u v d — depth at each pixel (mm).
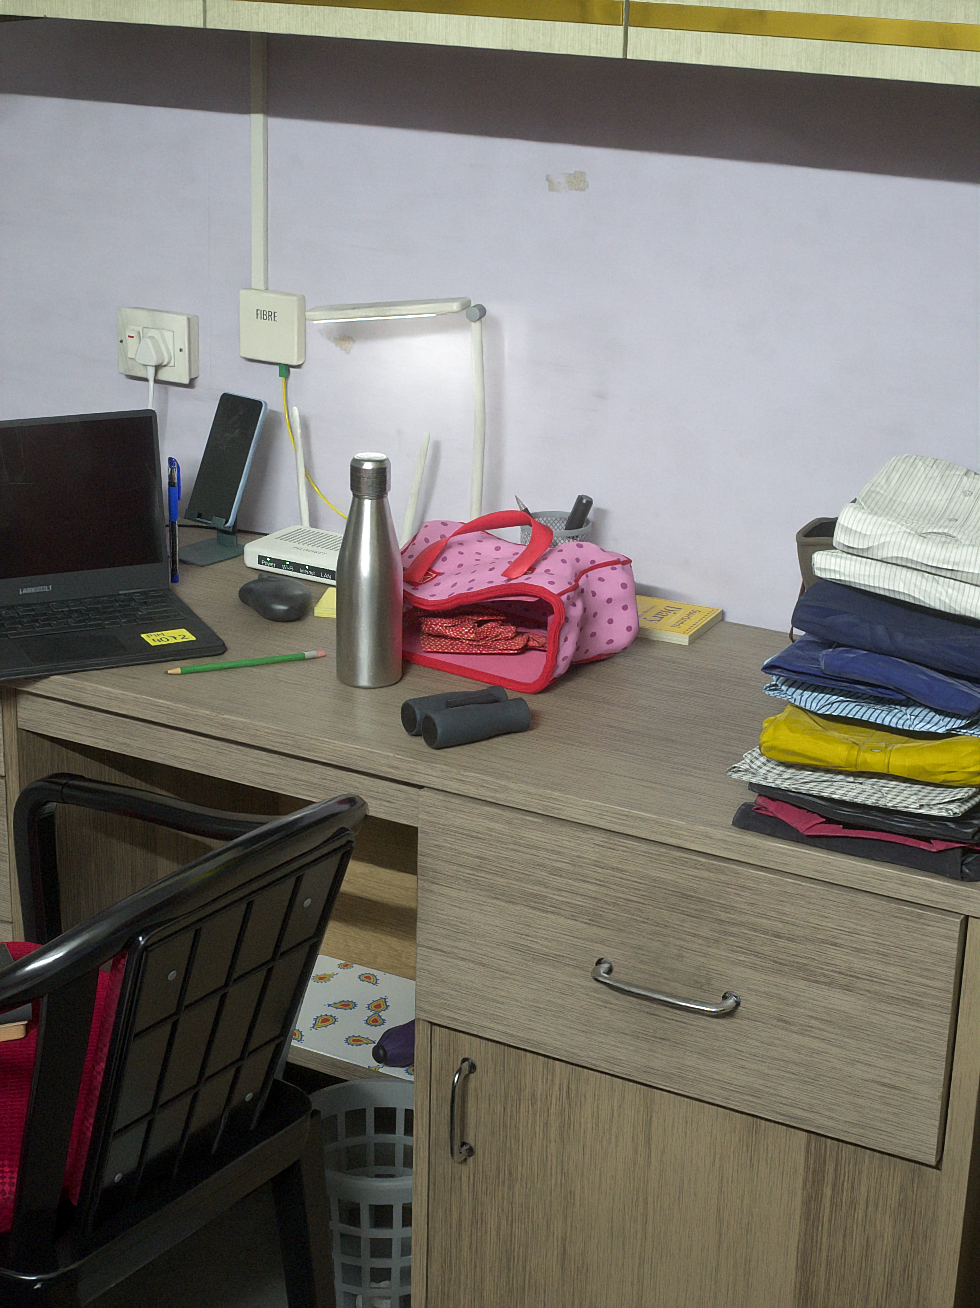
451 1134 2332
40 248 2985
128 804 2373
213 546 2848
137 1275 2724
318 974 2992
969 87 2355
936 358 2453
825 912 2054
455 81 2633
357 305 2675
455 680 2436
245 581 2734
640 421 2642
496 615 2500
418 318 2744
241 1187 2183
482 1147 2361
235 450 2809
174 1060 2019
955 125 2373
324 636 2557
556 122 2588
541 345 2675
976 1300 2204
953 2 1955
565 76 2567
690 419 2611
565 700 2389
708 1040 2151
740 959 2110
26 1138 1944
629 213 2576
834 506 2557
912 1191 2131
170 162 2851
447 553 2524
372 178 2721
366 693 2393
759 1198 2215
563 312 2650
